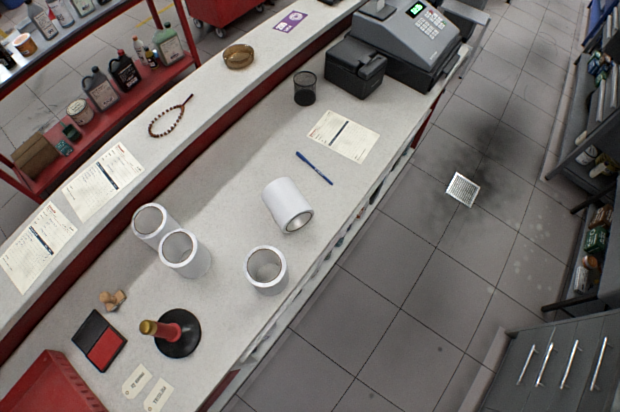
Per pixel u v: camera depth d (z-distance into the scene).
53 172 1.824
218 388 0.919
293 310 1.549
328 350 1.556
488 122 2.279
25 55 1.325
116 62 1.985
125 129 0.820
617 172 1.882
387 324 1.614
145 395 0.672
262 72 0.917
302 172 0.964
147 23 2.915
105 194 0.723
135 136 0.808
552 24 3.075
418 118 1.071
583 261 1.558
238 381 1.388
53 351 0.669
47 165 1.844
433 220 1.894
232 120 1.040
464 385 1.454
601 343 0.863
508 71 2.589
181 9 1.927
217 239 0.864
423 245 1.820
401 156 1.854
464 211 1.922
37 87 2.520
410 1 1.108
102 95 1.971
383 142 1.019
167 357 0.717
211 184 0.944
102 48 2.745
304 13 1.073
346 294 1.691
